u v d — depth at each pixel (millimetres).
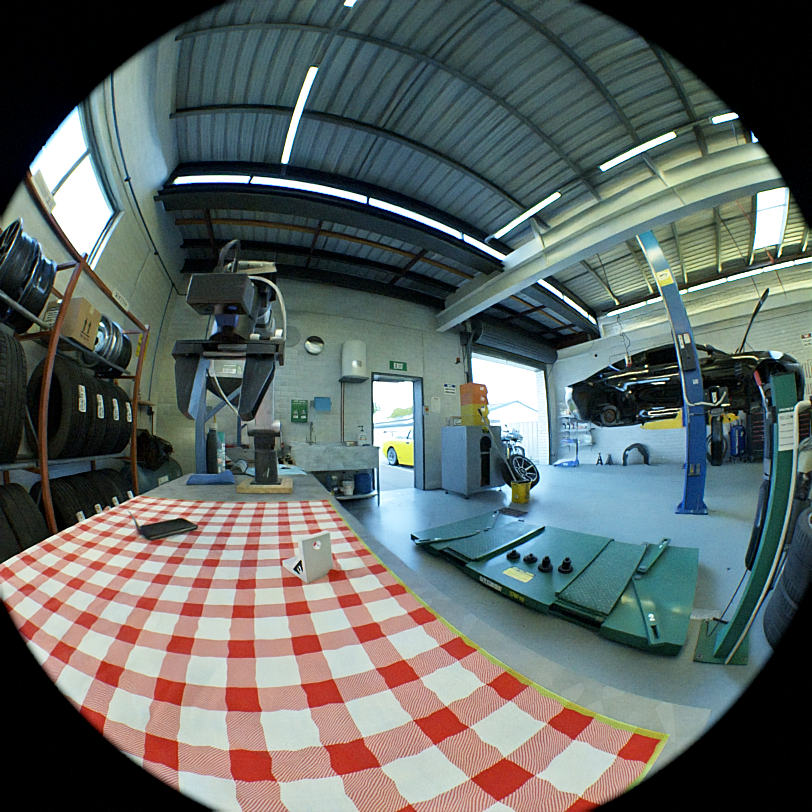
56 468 590
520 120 1354
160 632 75
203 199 1715
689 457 1552
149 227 1425
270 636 120
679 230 1862
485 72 812
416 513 3192
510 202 2620
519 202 2707
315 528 370
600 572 1043
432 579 1545
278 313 3680
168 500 376
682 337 1569
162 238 1812
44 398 338
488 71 790
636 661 366
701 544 847
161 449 2113
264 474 620
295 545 297
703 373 1673
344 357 3882
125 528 197
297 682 82
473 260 3572
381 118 1532
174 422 2771
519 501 3270
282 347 278
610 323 5322
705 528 993
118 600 76
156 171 984
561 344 7011
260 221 2567
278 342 278
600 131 1066
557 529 1933
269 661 94
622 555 1129
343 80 966
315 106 1242
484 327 5069
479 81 945
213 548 239
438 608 175
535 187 2370
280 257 3563
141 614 80
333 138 1758
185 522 278
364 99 1249
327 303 4088
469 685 85
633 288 4122
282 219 2642
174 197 1380
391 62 786
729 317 2119
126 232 1059
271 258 3545
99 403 856
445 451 4296
